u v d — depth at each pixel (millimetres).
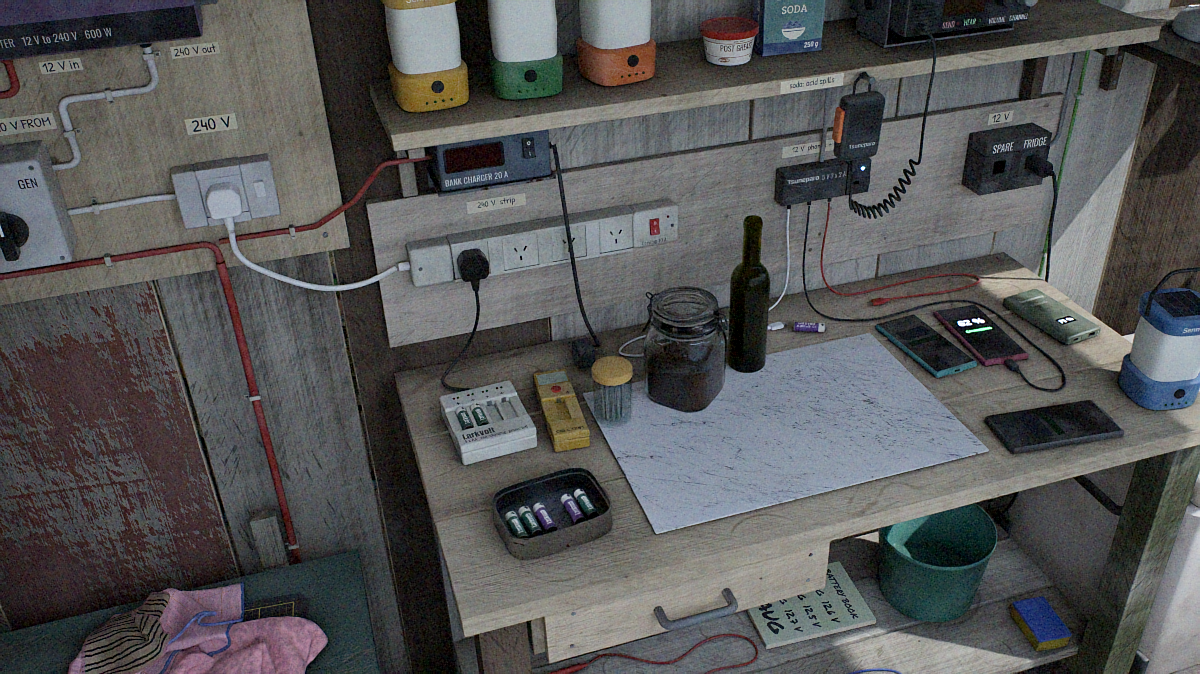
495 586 1278
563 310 1704
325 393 1672
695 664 1866
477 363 1694
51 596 1706
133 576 1735
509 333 1722
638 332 1758
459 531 1363
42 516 1627
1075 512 1940
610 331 1763
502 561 1314
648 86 1379
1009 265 1910
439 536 1357
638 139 1615
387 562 1888
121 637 1500
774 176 1698
